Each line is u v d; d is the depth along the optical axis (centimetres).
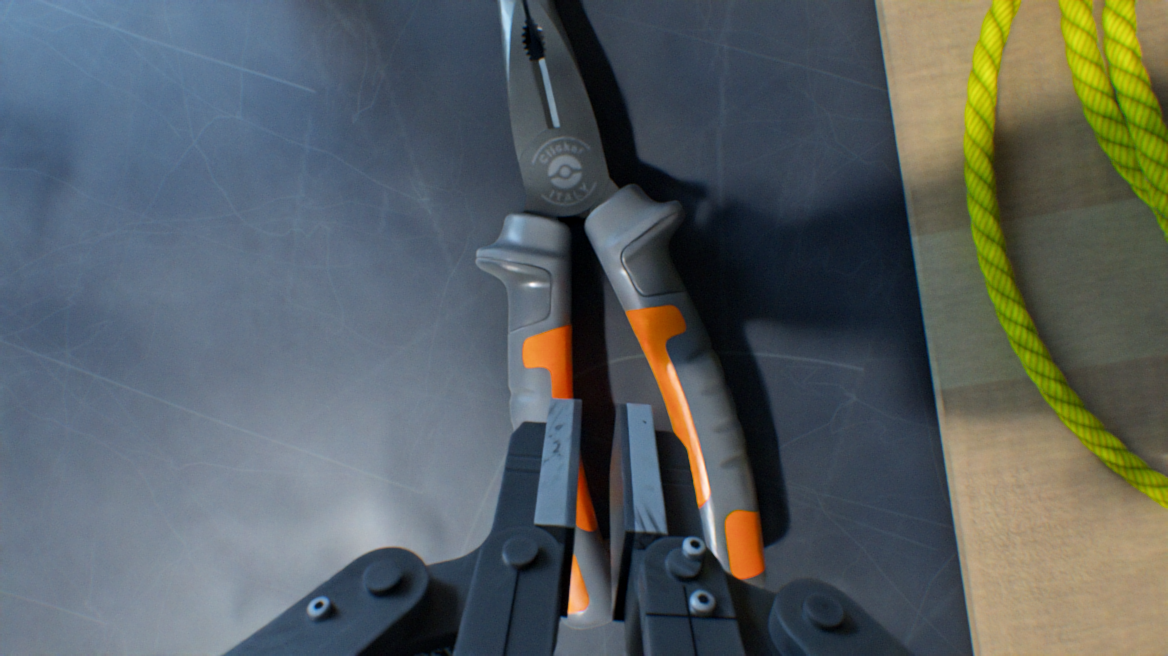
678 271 19.3
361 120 19.6
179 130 19.9
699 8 18.9
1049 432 18.5
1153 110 16.6
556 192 17.7
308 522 20.3
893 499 19.2
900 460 19.2
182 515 20.5
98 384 20.5
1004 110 18.1
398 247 19.7
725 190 19.1
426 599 8.3
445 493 20.0
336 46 19.5
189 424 20.3
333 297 19.9
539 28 17.7
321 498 20.2
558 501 9.9
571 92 17.7
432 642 8.2
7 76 20.2
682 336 17.2
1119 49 17.1
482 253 17.6
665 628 7.9
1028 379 18.4
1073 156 18.1
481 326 19.7
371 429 20.0
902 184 18.8
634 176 19.2
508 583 8.3
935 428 19.1
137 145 20.0
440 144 19.5
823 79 18.8
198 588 20.6
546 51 17.7
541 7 17.7
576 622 17.5
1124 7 17.1
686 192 19.2
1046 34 18.0
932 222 18.4
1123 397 18.3
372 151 19.6
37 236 20.3
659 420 19.5
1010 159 18.2
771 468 19.4
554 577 8.4
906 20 18.2
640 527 9.5
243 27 19.7
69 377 20.5
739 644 7.7
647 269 17.2
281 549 20.4
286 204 19.8
